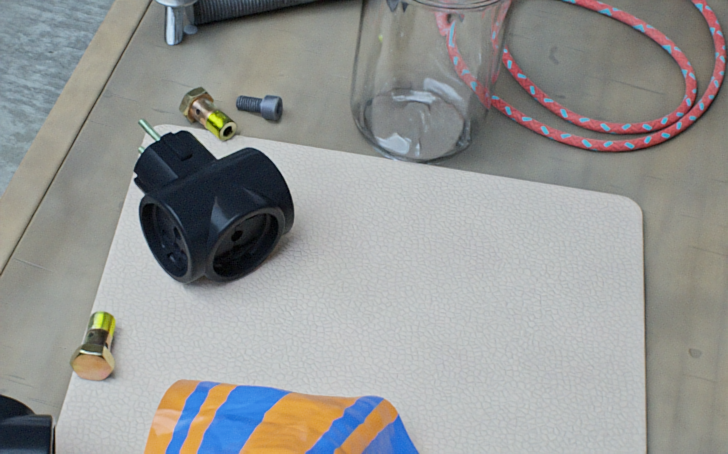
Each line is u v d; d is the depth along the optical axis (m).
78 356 0.682
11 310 0.722
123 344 0.708
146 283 0.733
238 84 0.839
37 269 0.740
